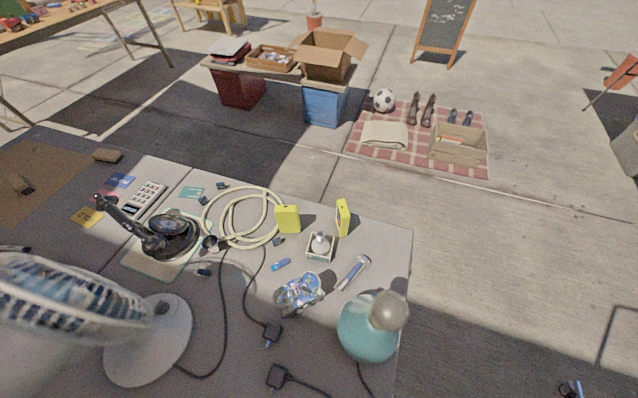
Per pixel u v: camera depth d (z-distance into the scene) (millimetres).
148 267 699
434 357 1185
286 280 681
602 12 4035
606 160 1983
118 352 557
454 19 2587
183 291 663
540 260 1477
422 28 2718
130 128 2246
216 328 610
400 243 747
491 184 1835
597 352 1195
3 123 2155
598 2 4339
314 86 1920
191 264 709
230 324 615
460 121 2286
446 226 1620
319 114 2142
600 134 2178
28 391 334
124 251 734
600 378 1134
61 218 804
